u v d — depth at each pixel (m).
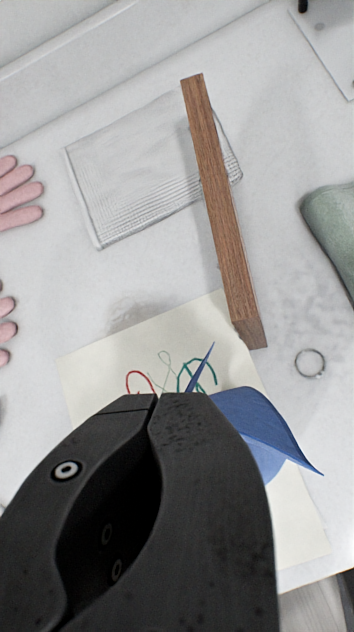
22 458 0.500
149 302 0.507
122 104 0.585
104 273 0.531
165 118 0.553
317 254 0.473
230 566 0.084
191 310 0.492
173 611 0.078
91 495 0.111
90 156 0.564
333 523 0.409
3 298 0.545
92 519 0.112
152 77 0.583
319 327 0.454
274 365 0.456
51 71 0.539
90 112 0.595
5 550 0.093
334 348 0.446
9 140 0.609
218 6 0.545
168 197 0.531
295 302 0.466
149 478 0.138
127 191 0.543
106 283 0.527
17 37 0.506
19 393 0.520
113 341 0.505
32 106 0.574
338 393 0.435
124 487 0.126
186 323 0.489
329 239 0.439
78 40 0.517
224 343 0.474
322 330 0.453
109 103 0.590
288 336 0.460
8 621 0.080
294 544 0.412
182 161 0.536
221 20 0.564
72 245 0.551
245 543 0.087
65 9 0.498
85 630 0.077
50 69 0.536
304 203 0.456
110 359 0.501
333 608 1.152
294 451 0.215
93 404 0.494
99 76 0.571
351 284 0.430
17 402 0.518
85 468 0.113
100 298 0.524
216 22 0.564
